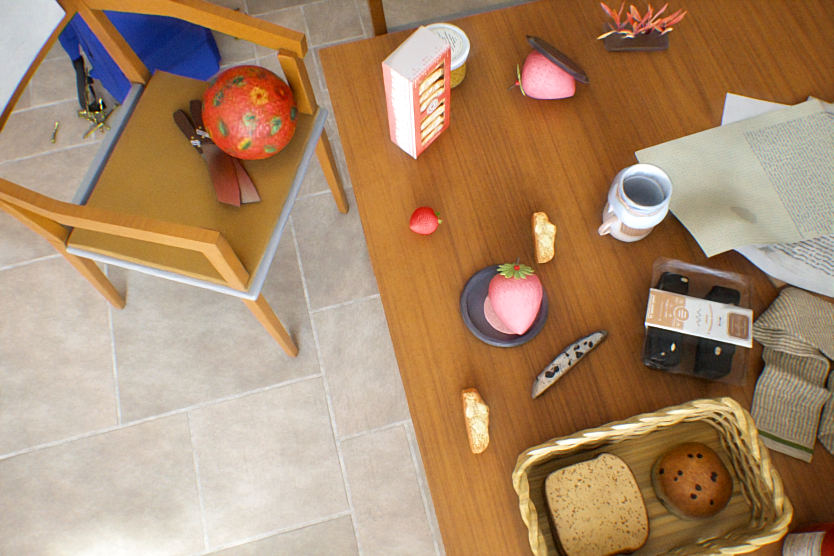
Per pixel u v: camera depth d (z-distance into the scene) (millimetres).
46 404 1678
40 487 1604
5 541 1561
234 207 1350
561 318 939
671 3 1143
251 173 1378
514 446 876
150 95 1454
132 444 1638
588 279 960
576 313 941
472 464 868
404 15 2115
